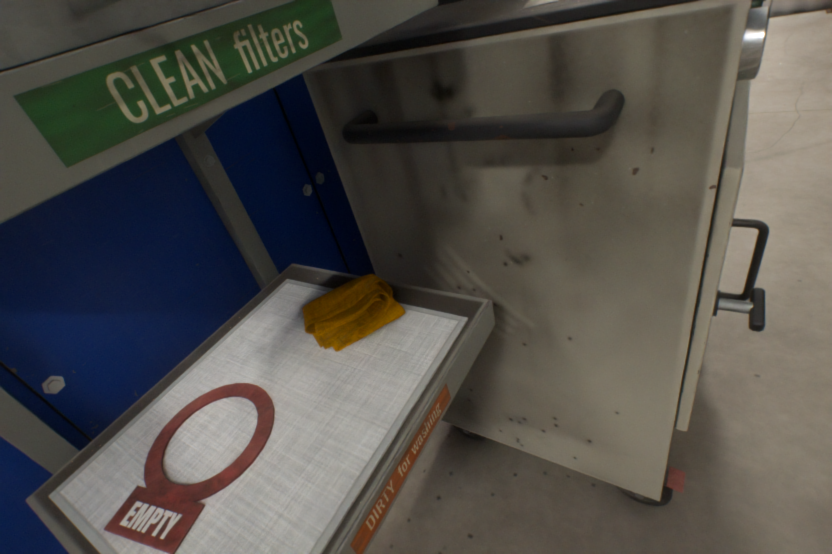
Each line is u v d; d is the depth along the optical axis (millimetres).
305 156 733
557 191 477
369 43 487
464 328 496
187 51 190
